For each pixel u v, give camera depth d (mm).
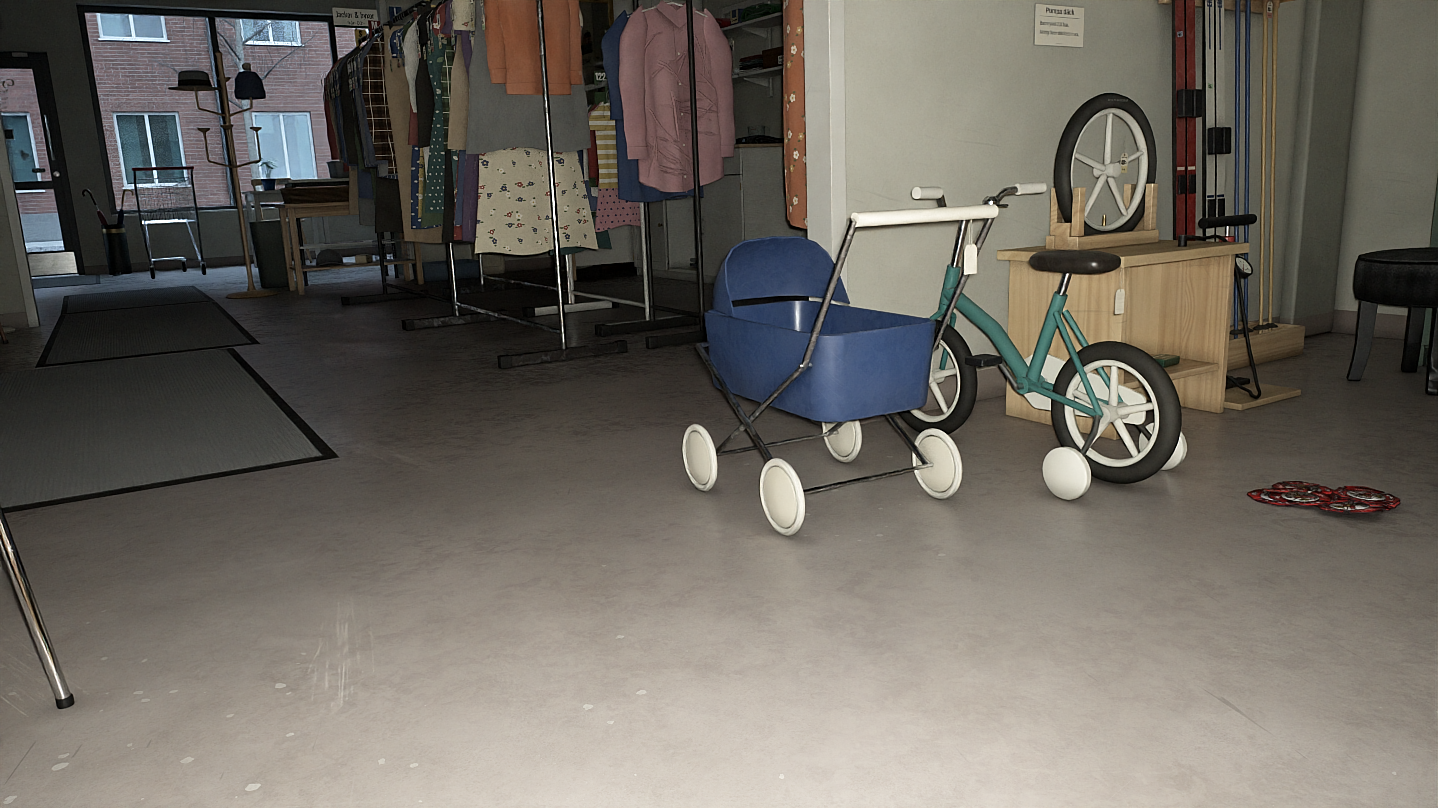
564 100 3921
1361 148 3715
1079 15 2929
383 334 4852
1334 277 3837
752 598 1636
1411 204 3600
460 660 1459
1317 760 1134
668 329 4650
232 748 1247
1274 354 3393
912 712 1271
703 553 1841
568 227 4057
